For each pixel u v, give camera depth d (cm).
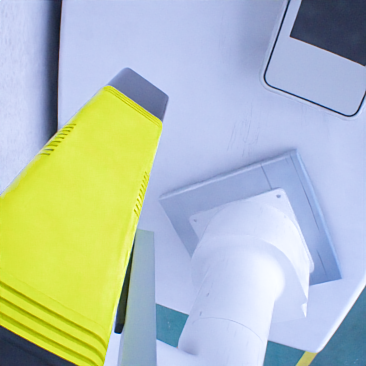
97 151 9.6
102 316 5.8
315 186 41.6
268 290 34.8
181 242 51.9
